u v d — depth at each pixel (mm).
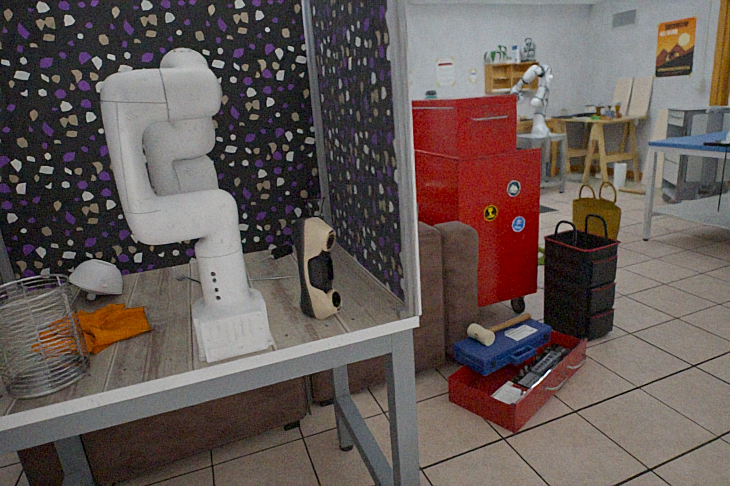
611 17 5450
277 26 1259
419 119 2378
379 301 995
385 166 950
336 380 1529
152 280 1216
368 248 1142
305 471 1540
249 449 1657
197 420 1551
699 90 4610
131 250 1263
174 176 895
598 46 5713
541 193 5170
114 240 1242
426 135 2337
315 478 1508
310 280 905
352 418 1441
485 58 5267
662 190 4494
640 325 2283
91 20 1106
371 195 1057
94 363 827
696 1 4536
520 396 1745
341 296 1034
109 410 758
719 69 4435
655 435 1574
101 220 1219
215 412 1572
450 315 1963
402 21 767
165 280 1209
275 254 1303
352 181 1171
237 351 816
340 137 1203
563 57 5759
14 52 1068
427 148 2350
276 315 965
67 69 1113
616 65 5522
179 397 796
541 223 4069
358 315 939
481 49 5333
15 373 787
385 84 881
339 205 1320
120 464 1476
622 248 3332
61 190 1170
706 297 2512
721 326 2213
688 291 2598
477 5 5186
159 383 767
